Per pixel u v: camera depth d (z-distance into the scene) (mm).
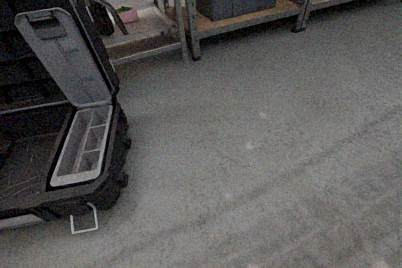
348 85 823
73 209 455
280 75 898
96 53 537
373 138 635
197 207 523
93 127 570
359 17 1291
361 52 993
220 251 451
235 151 635
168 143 674
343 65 924
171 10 1167
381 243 439
